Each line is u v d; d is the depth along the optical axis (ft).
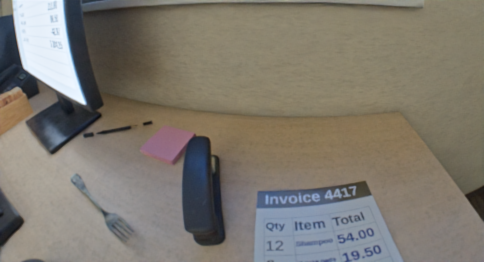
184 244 0.326
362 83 1.216
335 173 0.771
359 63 1.182
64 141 0.438
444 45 1.195
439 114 1.341
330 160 0.856
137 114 0.992
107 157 0.555
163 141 0.793
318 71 1.177
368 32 1.139
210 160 0.619
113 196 0.371
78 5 0.460
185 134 0.892
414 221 0.473
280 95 1.202
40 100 0.581
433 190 0.601
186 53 1.102
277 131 1.072
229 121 1.122
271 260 0.348
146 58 1.092
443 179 0.647
